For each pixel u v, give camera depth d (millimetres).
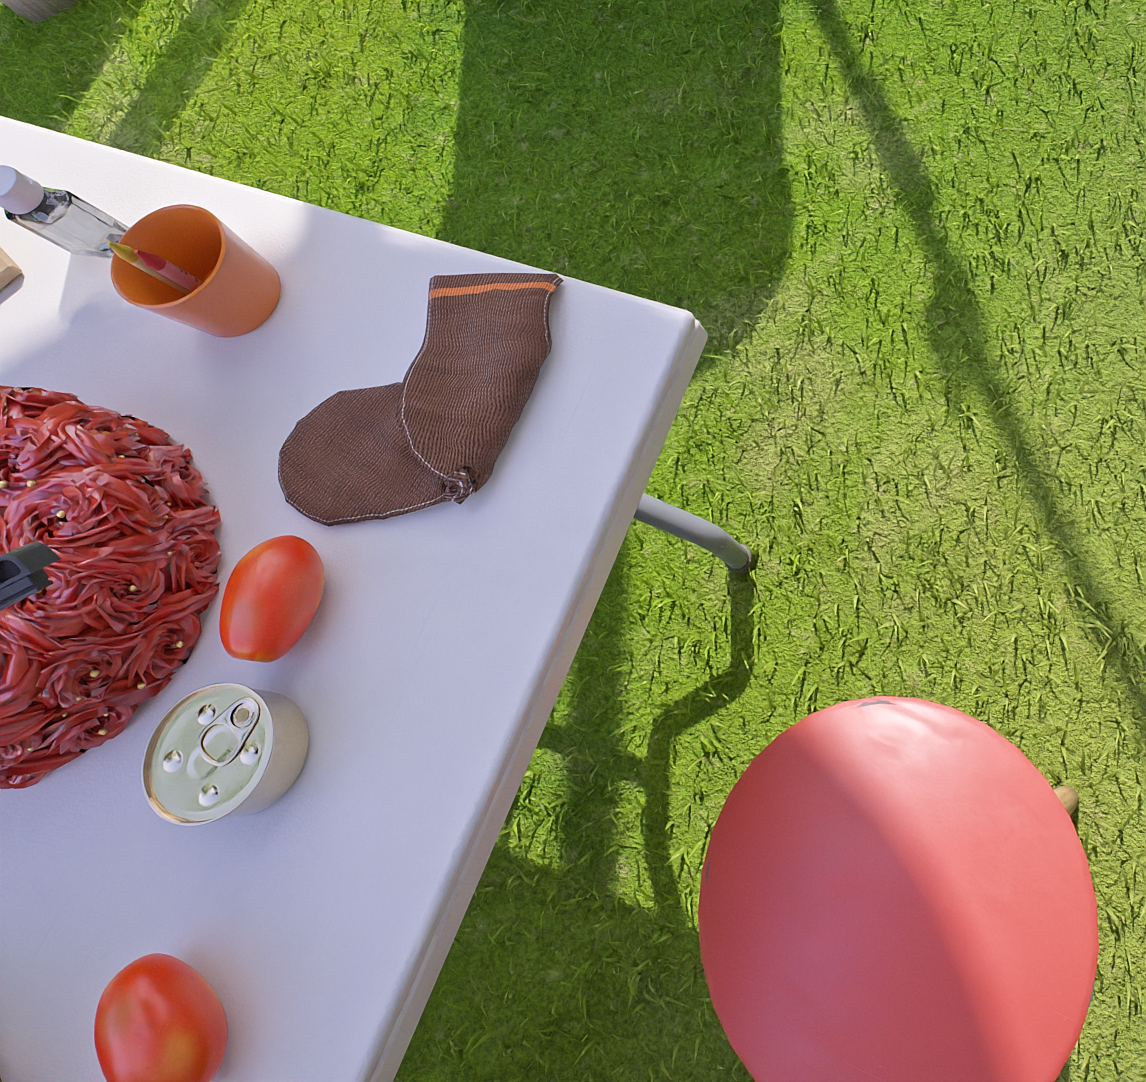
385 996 601
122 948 630
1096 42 1361
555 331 722
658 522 1045
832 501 1211
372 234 769
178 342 760
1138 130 1312
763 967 791
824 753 832
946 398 1233
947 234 1301
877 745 828
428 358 710
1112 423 1183
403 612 671
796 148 1374
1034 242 1282
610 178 1399
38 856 655
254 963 617
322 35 1544
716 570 1204
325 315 751
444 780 634
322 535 696
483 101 1468
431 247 758
